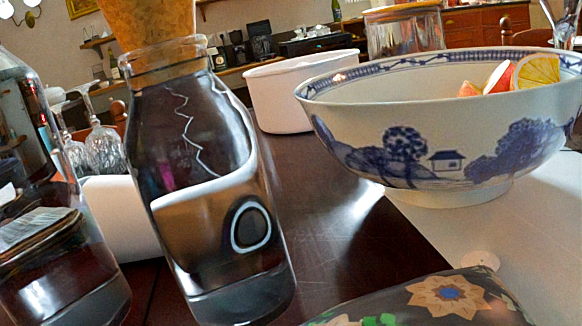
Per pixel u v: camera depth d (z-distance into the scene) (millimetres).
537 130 193
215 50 2836
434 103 187
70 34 2727
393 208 303
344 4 3058
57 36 2707
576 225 216
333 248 269
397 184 250
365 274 232
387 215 295
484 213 261
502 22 967
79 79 2877
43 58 2744
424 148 210
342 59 545
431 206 285
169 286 263
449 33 2825
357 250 259
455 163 210
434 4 410
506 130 190
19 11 2551
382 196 328
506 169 212
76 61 2818
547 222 229
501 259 209
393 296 166
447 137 200
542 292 174
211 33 2962
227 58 2895
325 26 2849
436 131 200
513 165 209
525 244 215
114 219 265
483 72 373
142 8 144
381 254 248
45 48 2719
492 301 153
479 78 377
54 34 2695
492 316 143
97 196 271
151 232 270
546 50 300
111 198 270
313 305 215
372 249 256
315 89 358
